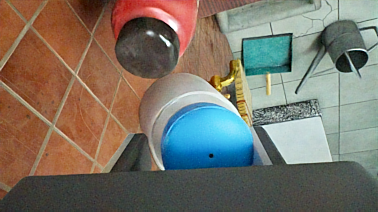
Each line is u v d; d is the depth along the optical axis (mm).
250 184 70
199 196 68
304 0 1200
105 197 70
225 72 1264
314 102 1755
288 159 1604
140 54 303
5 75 261
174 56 303
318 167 74
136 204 67
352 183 67
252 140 121
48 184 77
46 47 314
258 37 1454
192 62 823
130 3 302
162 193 70
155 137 140
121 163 110
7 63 265
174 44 297
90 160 348
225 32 1297
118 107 426
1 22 266
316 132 1641
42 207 68
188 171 78
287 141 1673
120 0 311
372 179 69
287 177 72
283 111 1797
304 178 71
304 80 1406
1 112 251
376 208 59
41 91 297
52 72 316
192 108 119
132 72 324
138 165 121
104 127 386
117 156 117
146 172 79
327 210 60
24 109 273
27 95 280
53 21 331
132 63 314
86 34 386
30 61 290
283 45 1482
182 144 114
